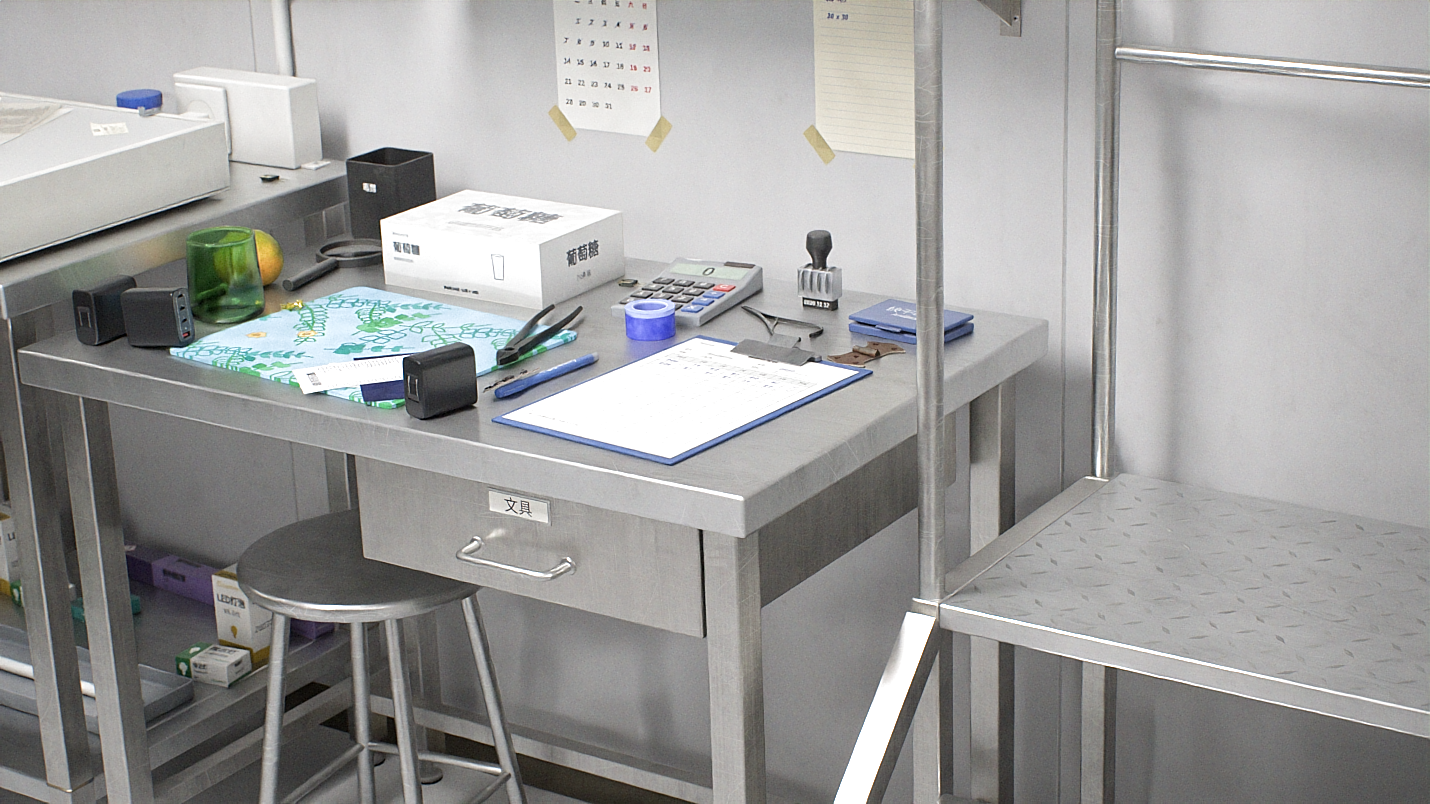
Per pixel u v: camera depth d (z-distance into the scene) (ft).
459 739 11.388
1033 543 8.300
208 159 9.929
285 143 10.420
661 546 7.762
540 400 8.264
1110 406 8.758
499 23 10.110
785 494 7.604
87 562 9.280
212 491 11.849
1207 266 8.717
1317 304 8.535
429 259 9.488
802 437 7.876
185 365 8.774
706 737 10.602
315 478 11.444
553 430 7.985
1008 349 8.708
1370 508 8.644
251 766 11.337
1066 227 8.977
